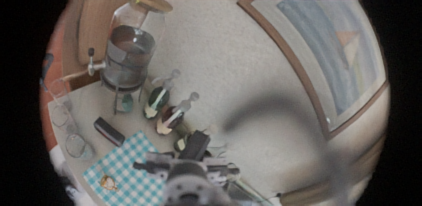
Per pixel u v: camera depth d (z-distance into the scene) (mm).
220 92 396
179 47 390
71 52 194
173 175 94
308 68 248
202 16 314
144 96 486
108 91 343
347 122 214
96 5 135
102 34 252
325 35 185
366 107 151
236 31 299
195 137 215
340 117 233
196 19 325
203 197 82
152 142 398
